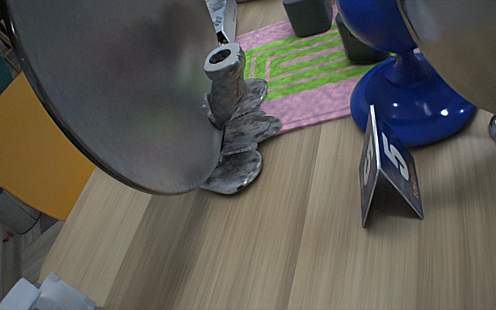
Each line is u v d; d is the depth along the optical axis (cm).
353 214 29.5
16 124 76.6
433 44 22.3
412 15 21.1
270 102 42.9
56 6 20.9
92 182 47.7
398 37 25.6
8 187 71.6
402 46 26.6
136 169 25.4
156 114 29.5
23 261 167.9
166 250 34.8
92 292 34.7
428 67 31.3
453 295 22.0
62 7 21.4
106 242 38.8
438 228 25.6
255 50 52.5
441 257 24.1
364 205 27.8
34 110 80.7
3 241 185.2
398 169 25.9
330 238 28.9
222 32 52.9
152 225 37.8
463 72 23.5
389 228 27.4
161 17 33.9
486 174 26.6
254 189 35.6
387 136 26.8
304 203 32.2
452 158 28.9
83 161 89.3
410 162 29.2
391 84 32.4
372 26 25.6
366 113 33.7
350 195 30.8
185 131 33.3
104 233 39.9
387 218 28.0
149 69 30.0
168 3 36.0
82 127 21.3
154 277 33.1
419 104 30.7
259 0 65.5
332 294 25.7
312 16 46.7
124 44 27.3
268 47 51.6
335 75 41.6
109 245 38.3
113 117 24.3
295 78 44.2
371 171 25.5
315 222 30.5
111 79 25.0
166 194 28.2
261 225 32.4
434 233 25.5
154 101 29.6
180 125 32.7
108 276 35.3
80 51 22.4
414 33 22.0
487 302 20.6
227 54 36.3
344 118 37.1
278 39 52.1
